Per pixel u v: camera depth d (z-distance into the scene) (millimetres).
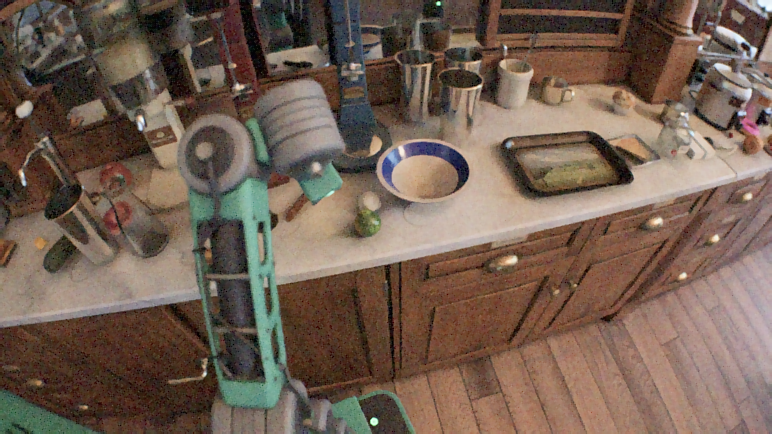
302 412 385
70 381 911
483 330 1155
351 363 1122
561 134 890
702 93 966
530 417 1274
